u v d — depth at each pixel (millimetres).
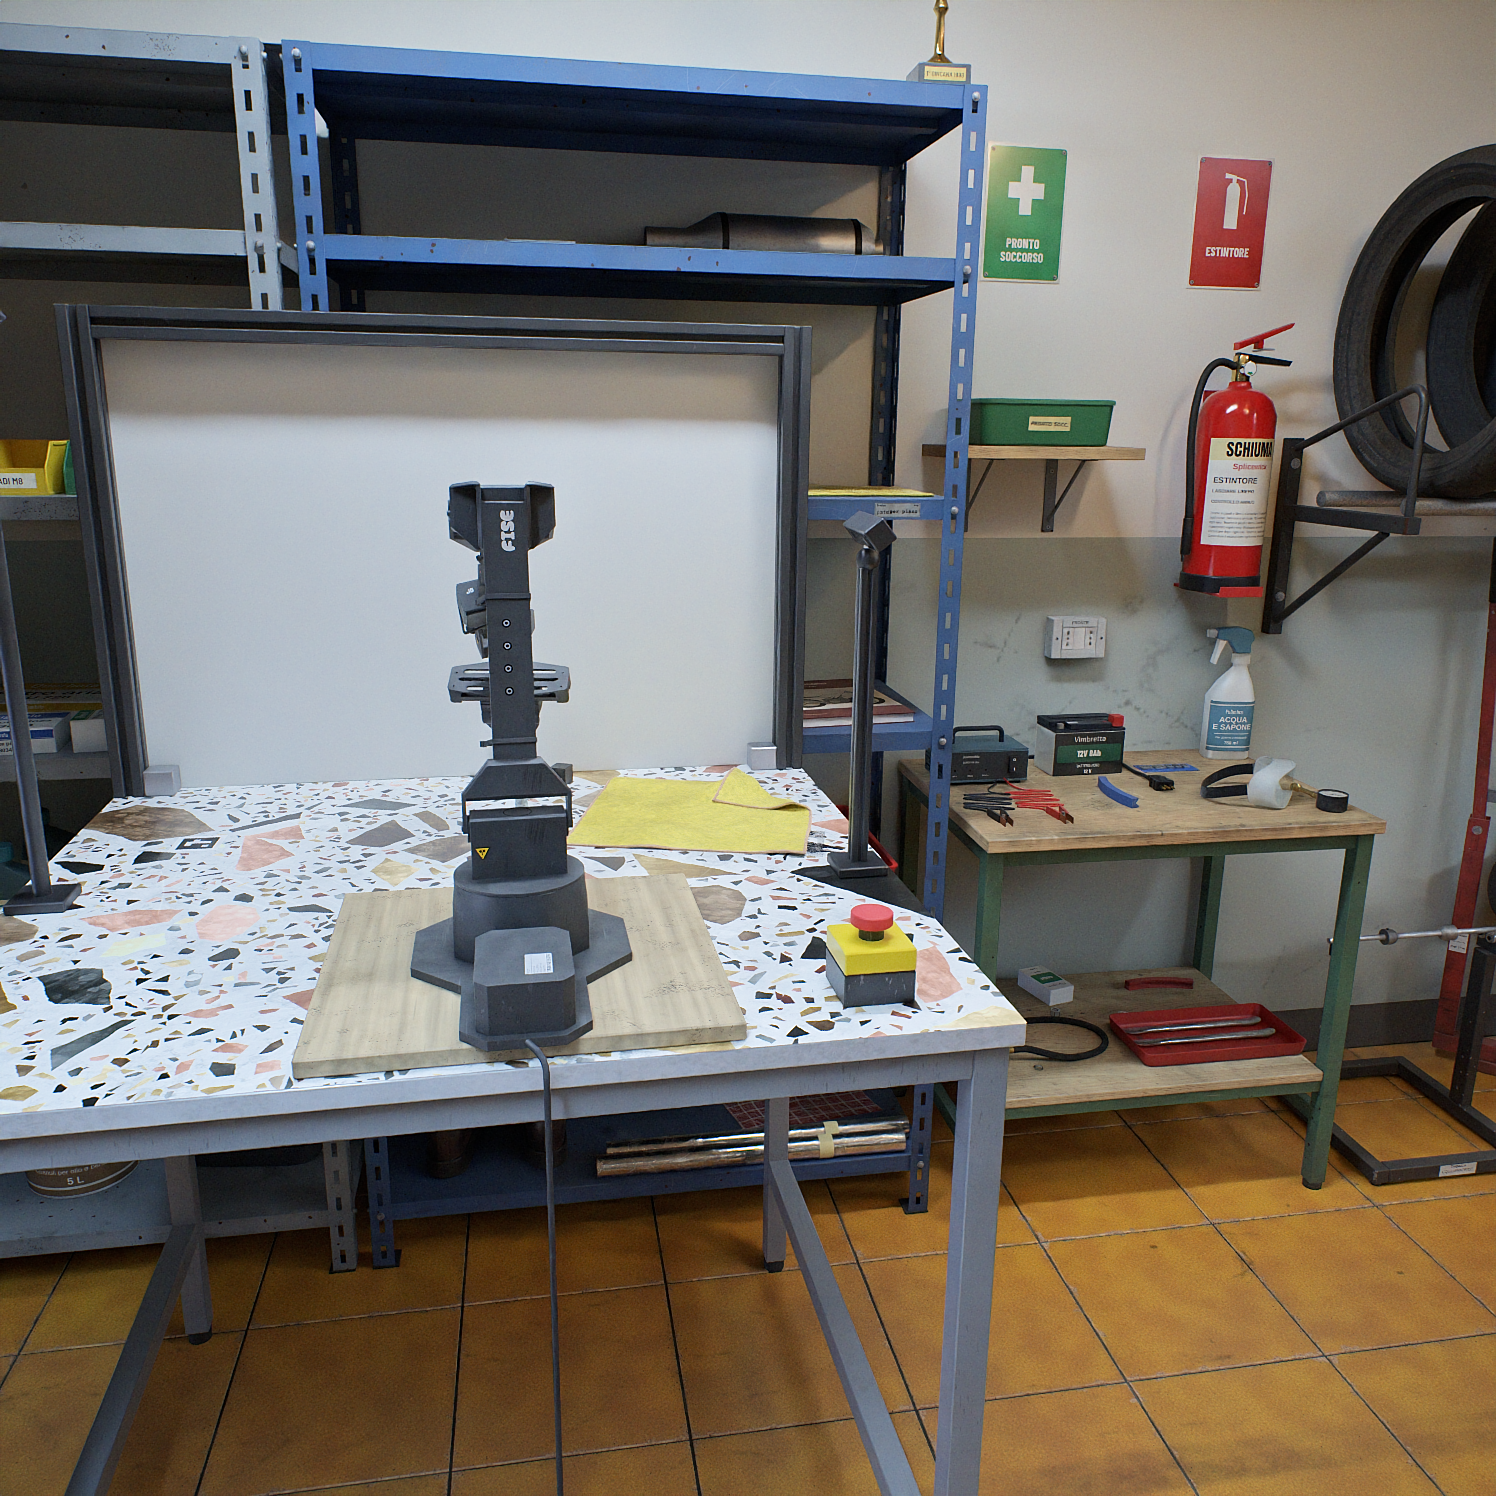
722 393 1780
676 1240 2196
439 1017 1057
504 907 1116
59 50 1602
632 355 1742
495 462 1740
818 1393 1853
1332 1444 1772
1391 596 2643
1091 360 2399
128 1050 1030
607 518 1791
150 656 1711
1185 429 2468
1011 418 2202
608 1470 1711
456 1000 1089
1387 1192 2363
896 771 2539
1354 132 2380
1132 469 2469
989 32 2216
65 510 1738
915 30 2193
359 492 1714
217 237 1688
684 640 1858
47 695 2048
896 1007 1125
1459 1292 2090
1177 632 2575
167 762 1751
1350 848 2212
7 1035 1052
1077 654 2508
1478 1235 2239
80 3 1962
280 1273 2098
